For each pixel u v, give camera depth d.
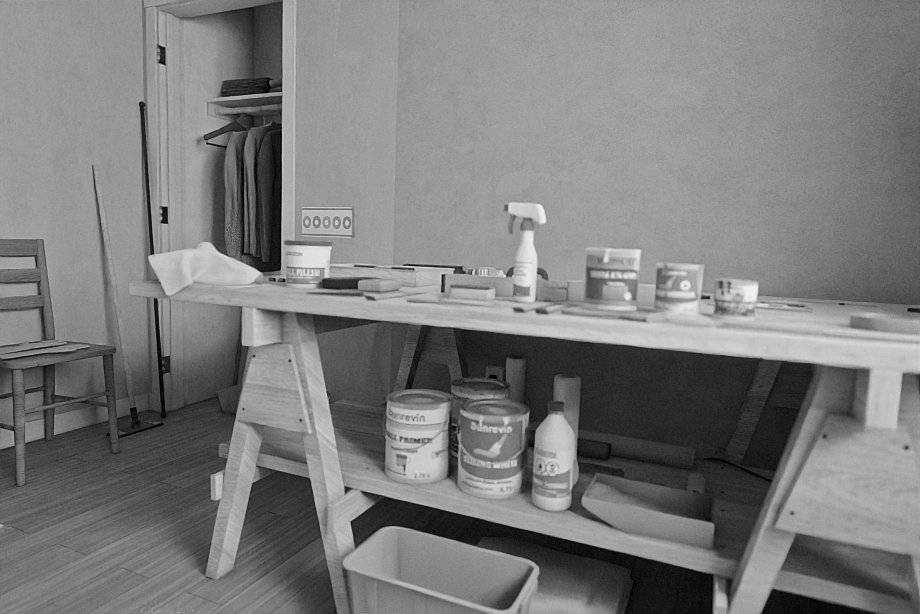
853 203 1.743
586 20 2.015
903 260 1.705
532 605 1.364
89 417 2.763
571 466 1.292
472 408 1.412
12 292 2.432
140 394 3.012
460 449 1.389
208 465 2.338
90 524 1.830
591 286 1.175
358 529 1.861
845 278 1.766
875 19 1.688
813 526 0.963
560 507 1.285
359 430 1.795
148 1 2.824
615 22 1.977
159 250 2.938
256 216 2.892
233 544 1.577
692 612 1.493
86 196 2.685
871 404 0.851
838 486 0.944
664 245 1.969
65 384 2.660
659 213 1.967
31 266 2.492
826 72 1.746
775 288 1.844
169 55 2.883
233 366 3.457
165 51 2.870
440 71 2.251
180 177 3.005
